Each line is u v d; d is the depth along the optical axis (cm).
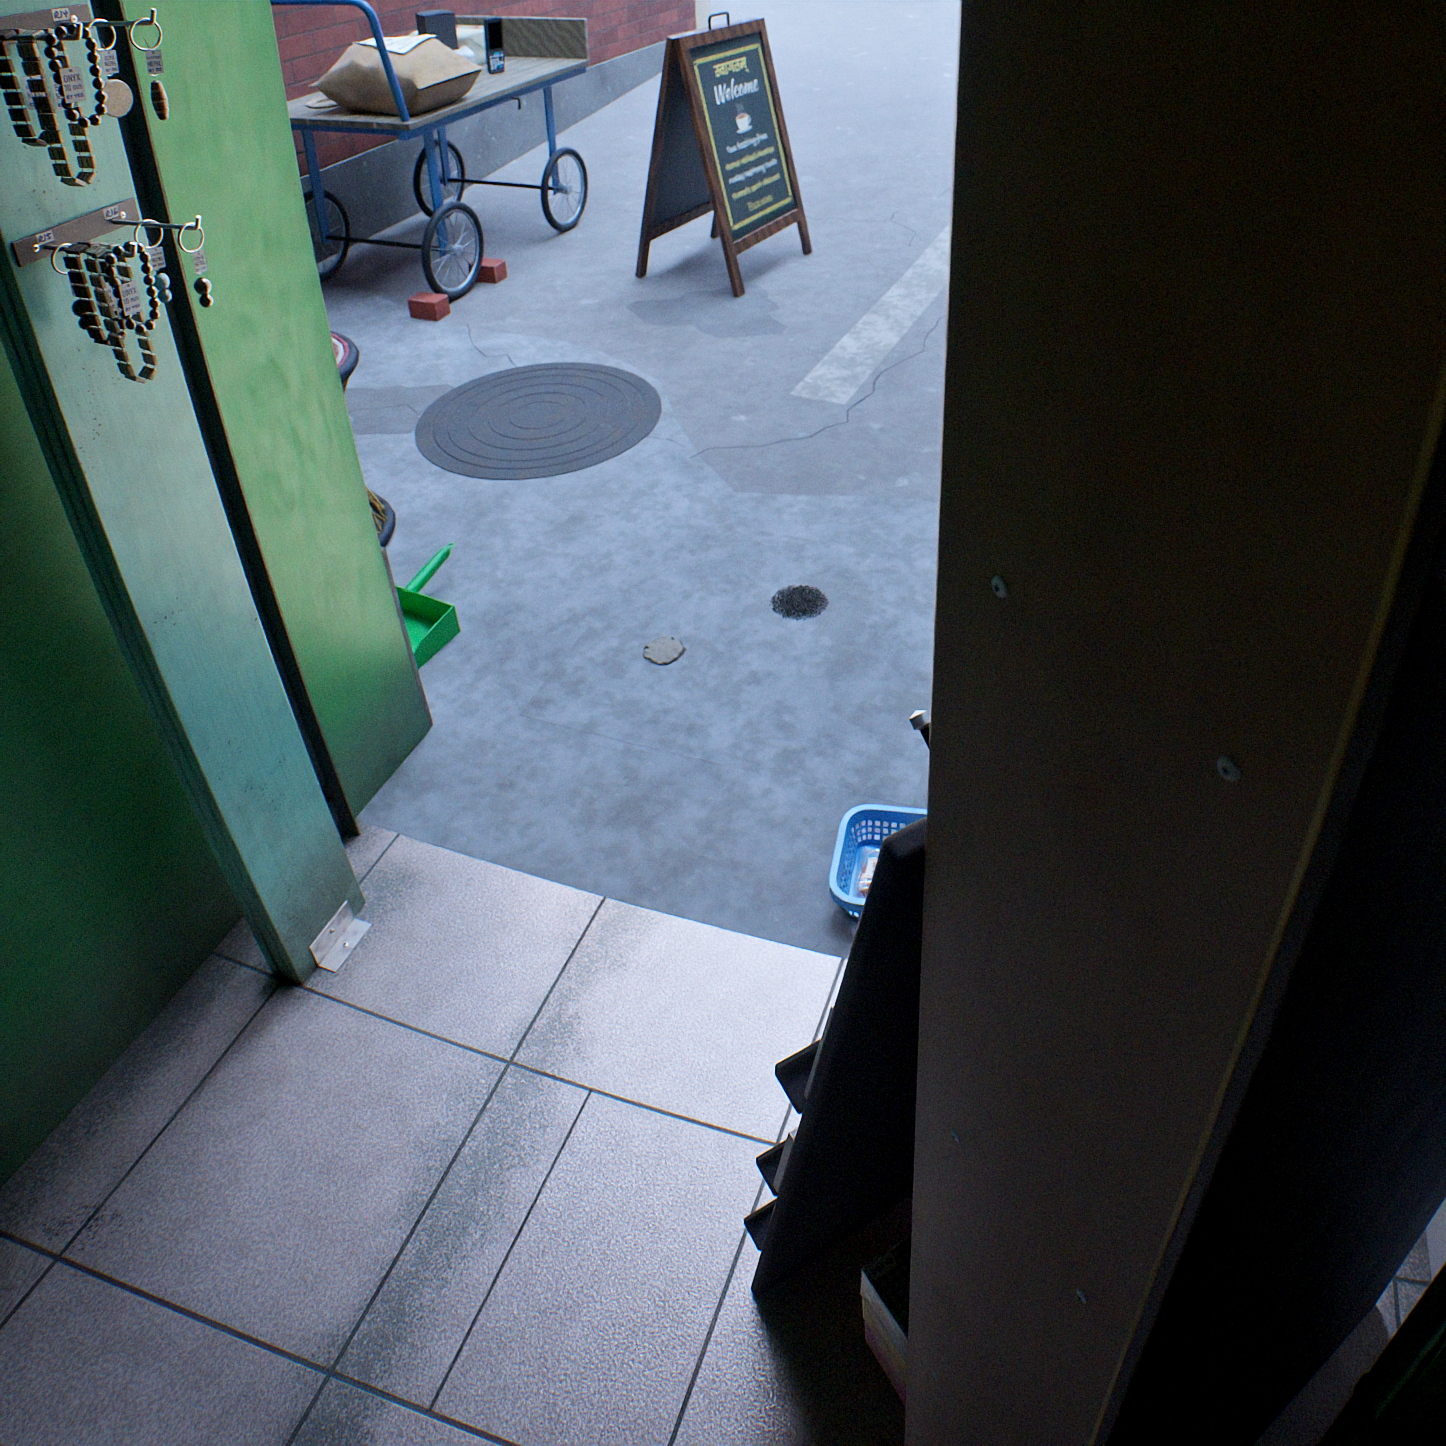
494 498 226.1
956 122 25.5
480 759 160.7
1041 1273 38.9
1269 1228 37.0
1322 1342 79.3
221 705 108.0
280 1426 84.1
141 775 113.4
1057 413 25.1
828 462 246.3
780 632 192.9
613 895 140.6
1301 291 18.8
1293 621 20.7
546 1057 118.6
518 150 454.9
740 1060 120.7
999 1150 38.8
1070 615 26.6
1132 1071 29.5
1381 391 17.9
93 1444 82.0
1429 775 22.9
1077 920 29.9
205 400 113.5
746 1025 124.9
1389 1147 47.0
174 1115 106.8
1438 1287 34.6
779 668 184.4
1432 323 16.8
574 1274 97.4
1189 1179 28.4
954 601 31.0
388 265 346.1
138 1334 88.9
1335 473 19.1
